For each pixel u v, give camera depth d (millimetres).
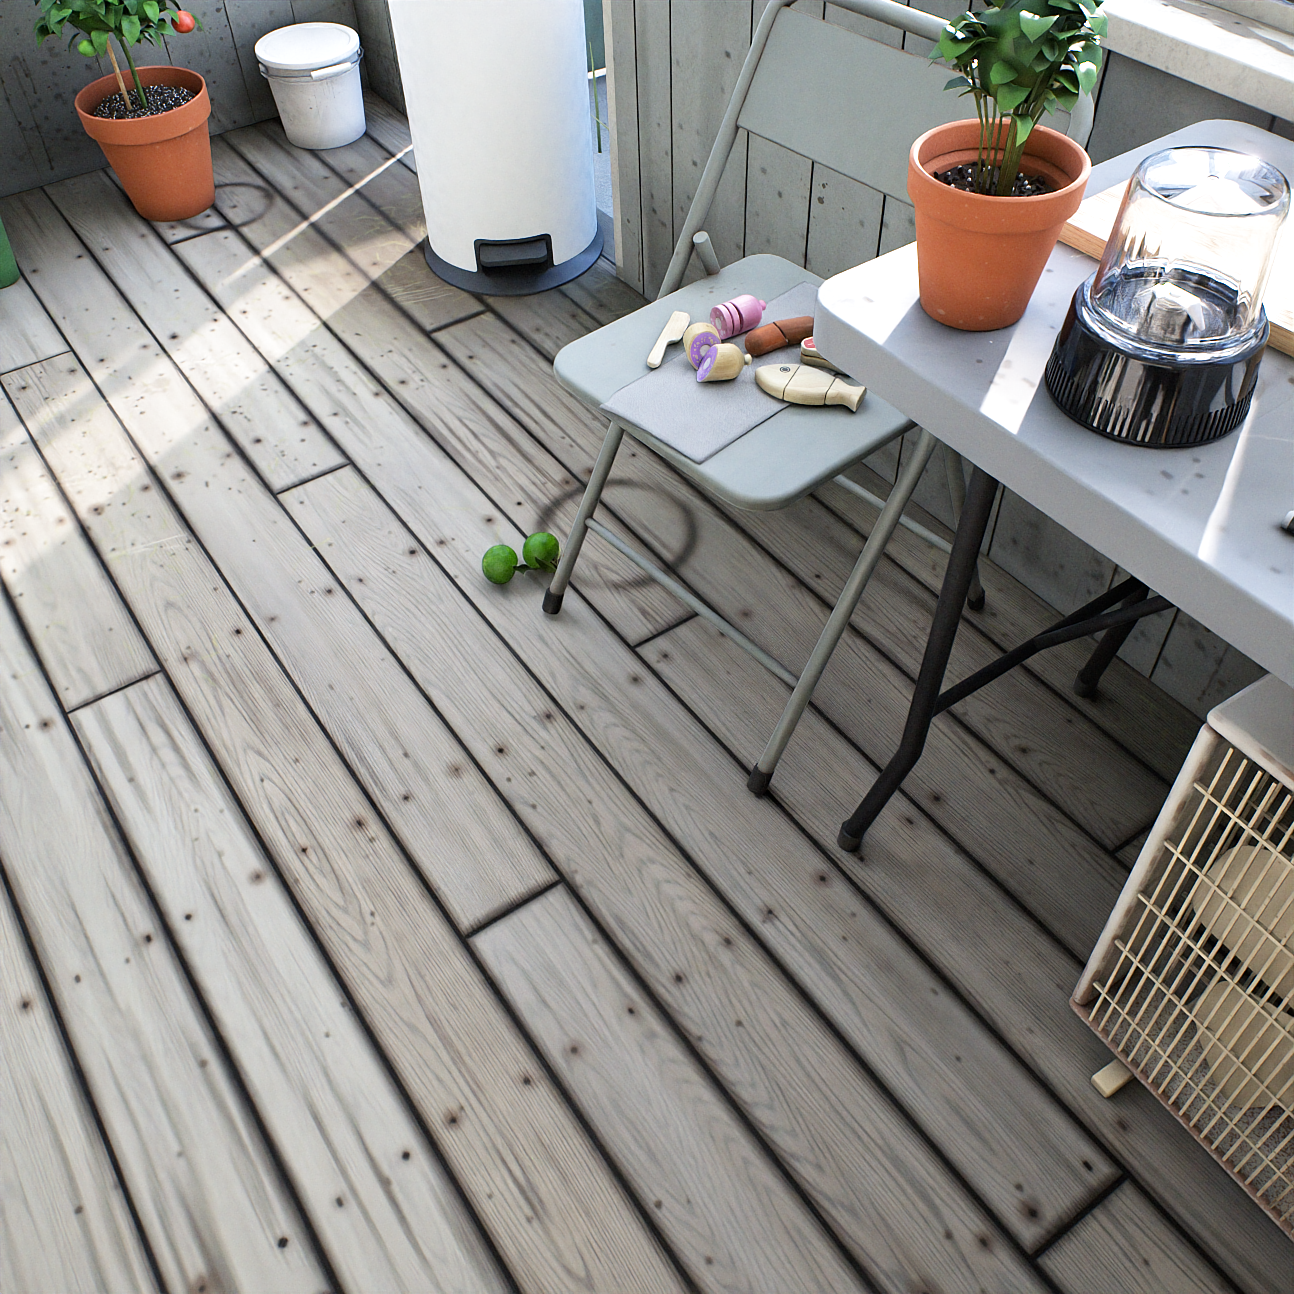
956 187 934
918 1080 1305
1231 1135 1228
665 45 1953
